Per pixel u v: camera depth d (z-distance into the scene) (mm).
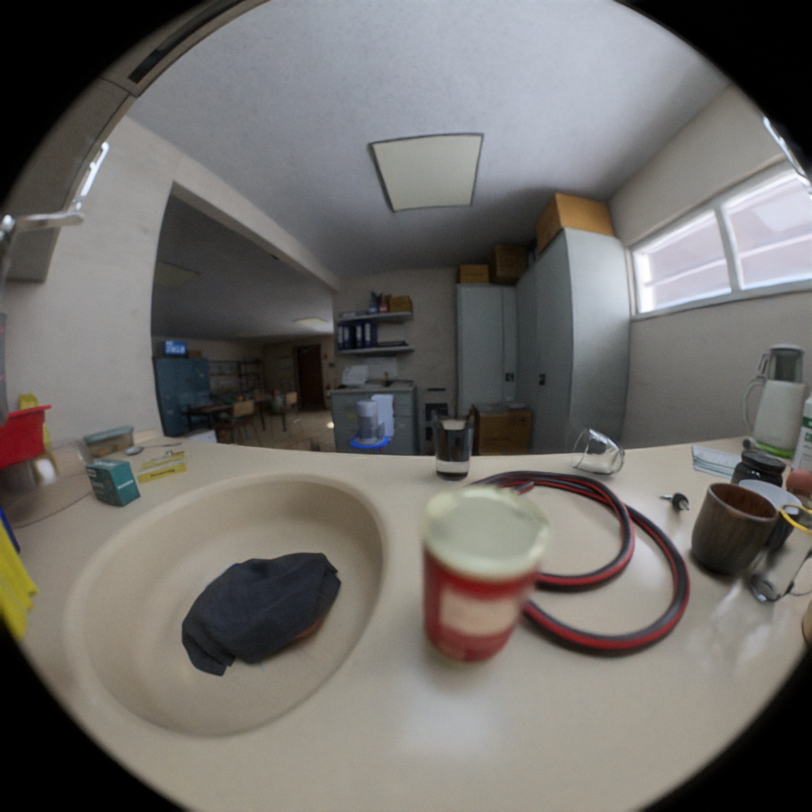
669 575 107
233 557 302
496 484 317
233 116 327
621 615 96
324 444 3157
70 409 259
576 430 1104
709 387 496
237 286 2063
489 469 396
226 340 4799
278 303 2934
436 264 2165
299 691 125
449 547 90
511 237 1539
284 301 2895
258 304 2808
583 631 89
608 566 135
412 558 197
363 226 1428
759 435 224
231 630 154
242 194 821
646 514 197
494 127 562
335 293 2434
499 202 1126
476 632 82
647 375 862
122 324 430
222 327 3584
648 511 201
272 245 1238
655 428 813
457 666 93
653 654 55
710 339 465
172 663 90
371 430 1321
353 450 2284
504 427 1622
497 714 58
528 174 829
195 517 273
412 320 2422
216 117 291
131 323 467
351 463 443
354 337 2404
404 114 523
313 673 151
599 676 61
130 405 498
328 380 6342
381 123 566
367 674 88
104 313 348
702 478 224
